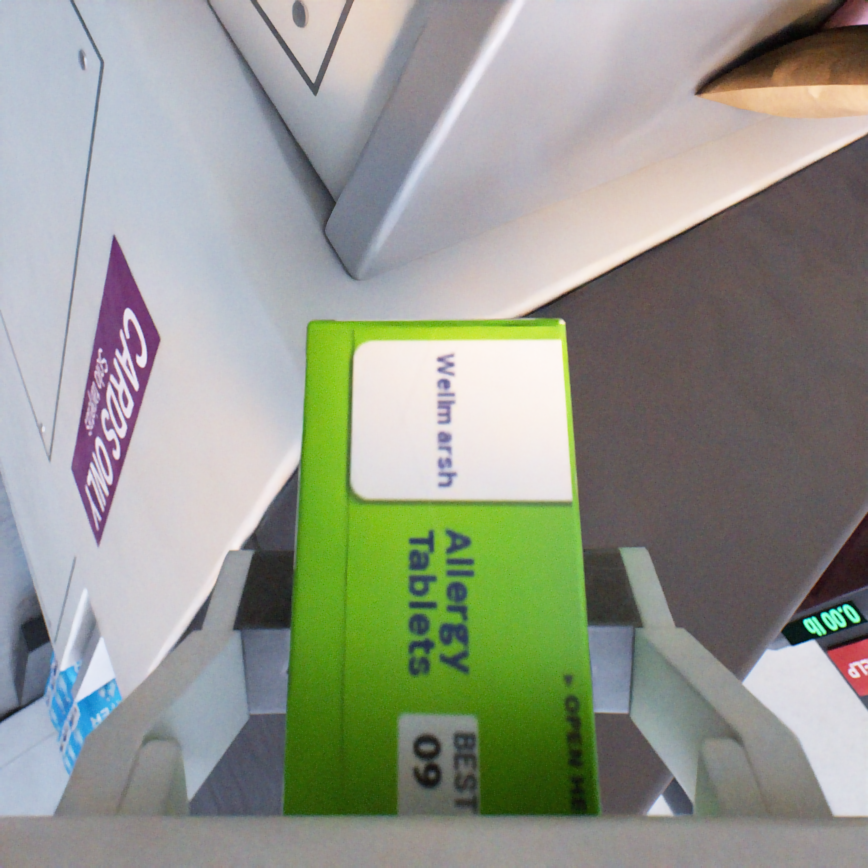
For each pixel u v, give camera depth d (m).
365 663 0.111
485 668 0.110
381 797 0.105
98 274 0.395
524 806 0.104
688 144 0.381
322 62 0.264
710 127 0.380
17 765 4.180
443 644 0.111
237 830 0.085
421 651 0.111
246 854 0.082
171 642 0.413
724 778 0.095
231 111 0.293
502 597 0.113
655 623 0.117
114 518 0.465
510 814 0.103
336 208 0.256
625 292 0.303
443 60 0.200
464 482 0.119
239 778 0.354
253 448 0.270
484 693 0.109
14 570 2.486
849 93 0.272
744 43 0.305
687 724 0.109
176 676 0.110
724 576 0.232
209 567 0.334
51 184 0.443
